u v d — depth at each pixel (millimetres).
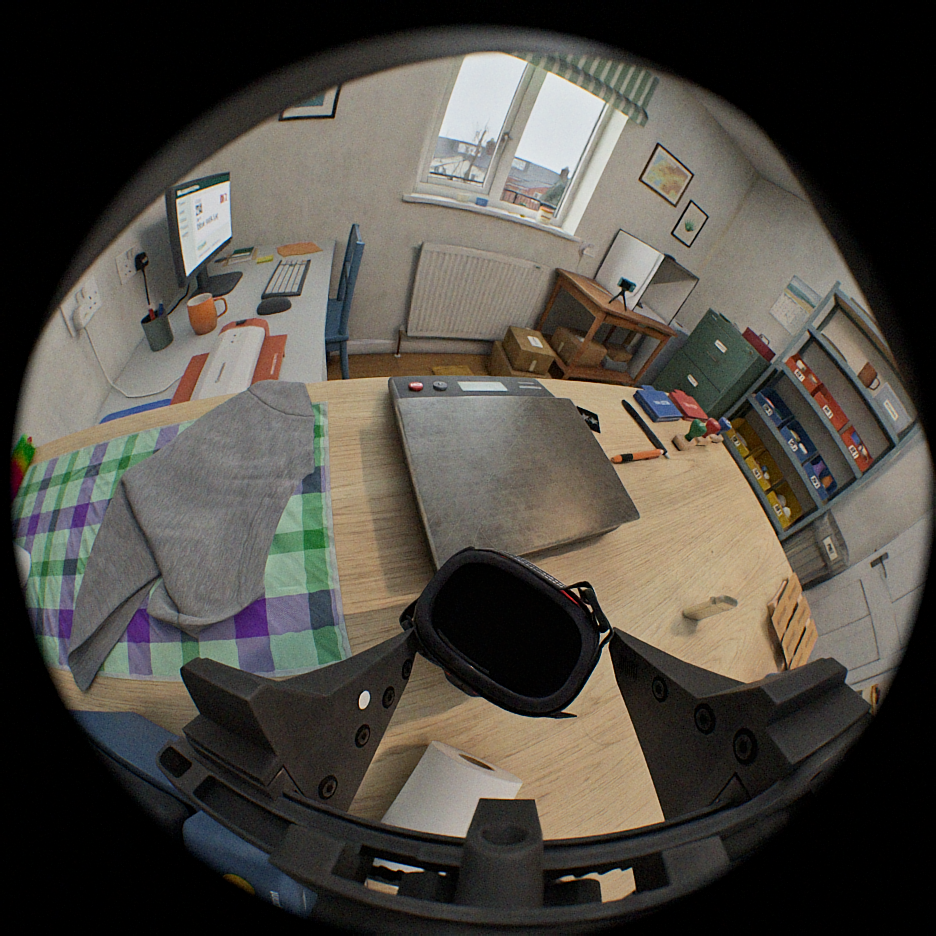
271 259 864
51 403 190
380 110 613
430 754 149
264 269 818
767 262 1206
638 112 630
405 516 287
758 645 307
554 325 2055
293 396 324
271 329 626
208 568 195
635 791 178
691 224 1354
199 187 358
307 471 279
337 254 1198
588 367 1927
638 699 75
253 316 642
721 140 685
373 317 1605
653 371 2214
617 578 311
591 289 1503
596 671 247
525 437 319
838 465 1108
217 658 167
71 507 152
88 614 115
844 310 781
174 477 215
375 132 708
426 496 249
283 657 188
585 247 1498
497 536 246
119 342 392
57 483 149
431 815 111
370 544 262
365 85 475
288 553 234
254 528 234
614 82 501
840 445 932
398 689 94
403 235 1230
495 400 339
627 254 1411
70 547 135
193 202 368
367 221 1102
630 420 495
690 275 1343
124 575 155
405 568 260
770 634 325
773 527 1647
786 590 370
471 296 1619
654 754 59
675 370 1784
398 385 344
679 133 735
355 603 231
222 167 543
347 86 453
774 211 925
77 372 256
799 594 376
